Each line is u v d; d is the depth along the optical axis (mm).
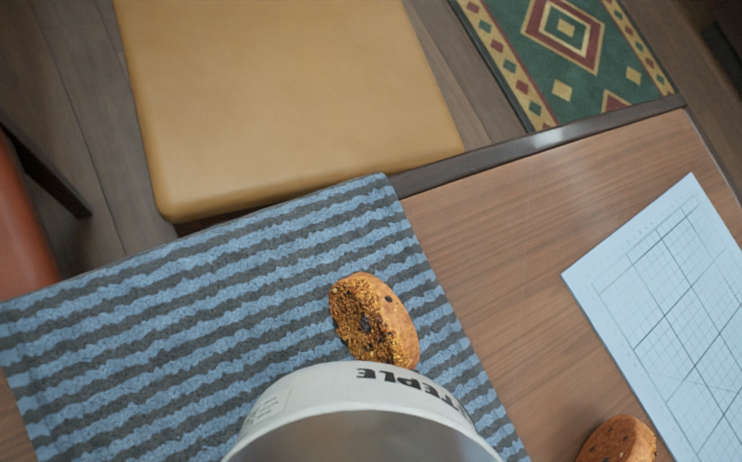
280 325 242
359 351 242
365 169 613
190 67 552
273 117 578
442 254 298
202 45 568
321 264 261
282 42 617
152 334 215
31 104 879
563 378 306
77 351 199
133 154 933
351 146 609
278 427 87
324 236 266
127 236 882
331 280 261
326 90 621
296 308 248
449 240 303
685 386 344
